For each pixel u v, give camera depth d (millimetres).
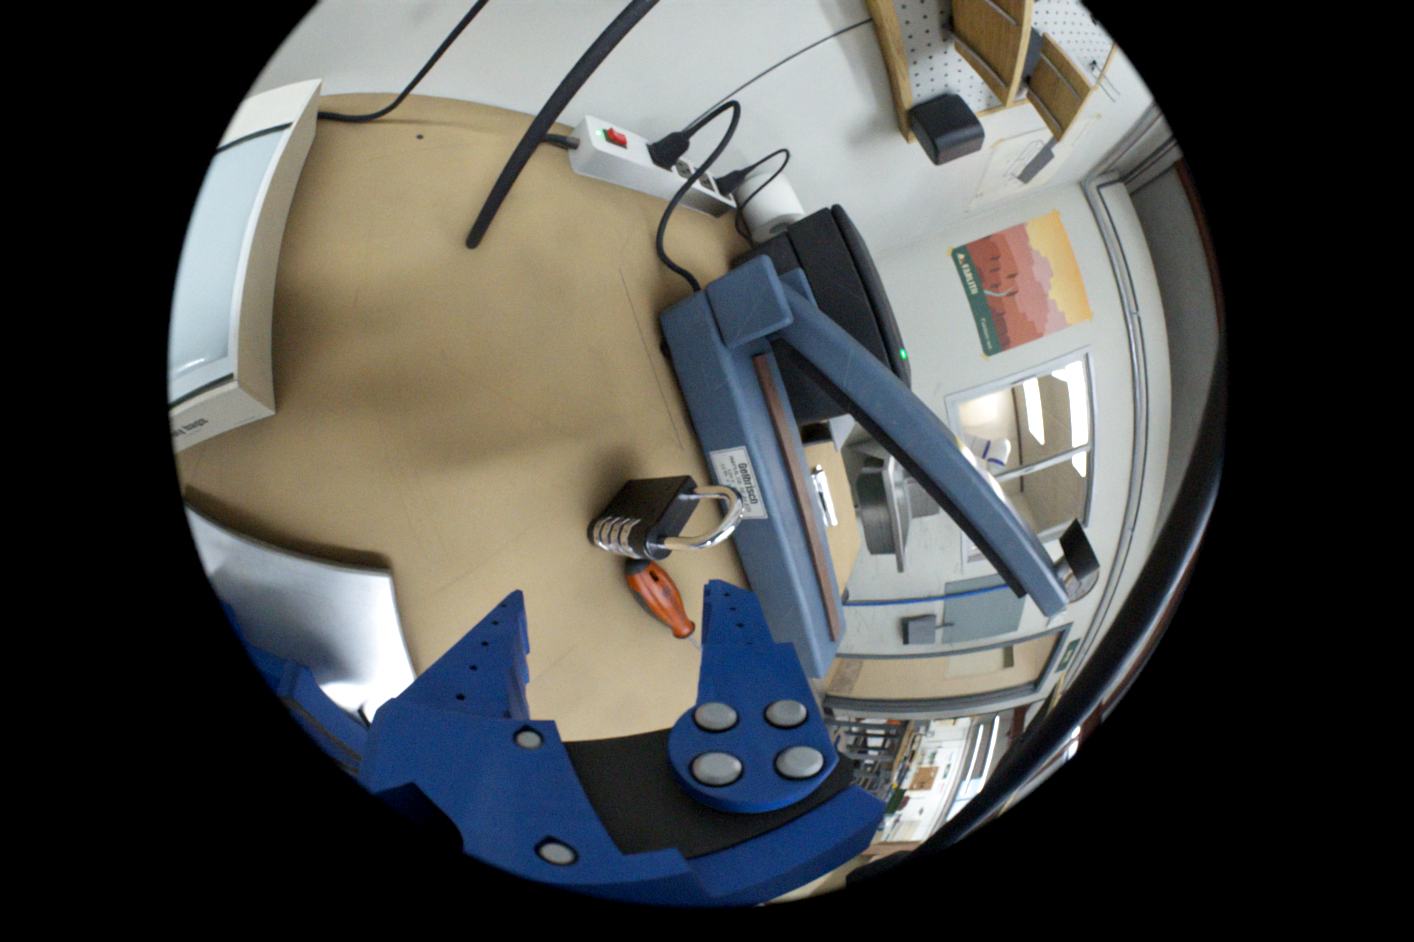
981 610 1052
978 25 85
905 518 1276
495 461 148
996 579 1017
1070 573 692
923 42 164
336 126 71
